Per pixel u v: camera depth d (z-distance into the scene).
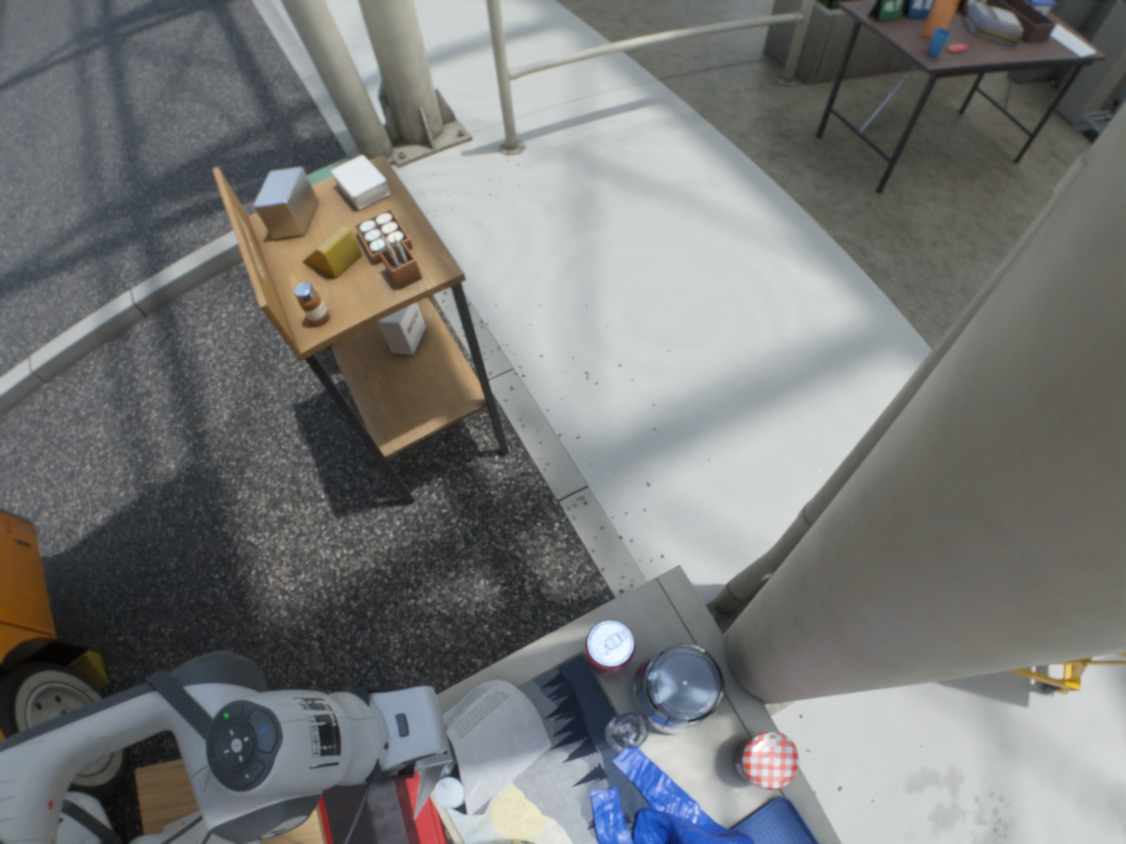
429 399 1.647
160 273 2.049
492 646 1.827
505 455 1.956
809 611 0.426
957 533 0.205
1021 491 0.160
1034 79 2.647
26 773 0.316
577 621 0.919
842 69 1.999
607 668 0.803
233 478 1.938
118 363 2.057
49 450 1.973
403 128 2.208
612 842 0.835
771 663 0.622
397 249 1.046
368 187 1.117
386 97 2.159
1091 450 0.125
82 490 1.933
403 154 2.256
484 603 1.852
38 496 1.926
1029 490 0.156
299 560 1.874
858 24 1.782
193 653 1.807
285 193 1.042
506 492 1.927
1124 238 0.094
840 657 0.419
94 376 2.048
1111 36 2.055
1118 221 0.094
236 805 0.395
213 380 2.030
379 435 1.621
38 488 1.934
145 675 1.783
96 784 1.465
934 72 1.624
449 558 1.878
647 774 0.867
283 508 1.916
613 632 0.802
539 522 1.909
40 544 1.882
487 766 0.734
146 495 1.926
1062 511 0.146
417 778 1.592
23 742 0.329
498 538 1.894
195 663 0.437
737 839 0.797
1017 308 0.141
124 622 1.823
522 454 1.957
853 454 0.953
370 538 1.892
